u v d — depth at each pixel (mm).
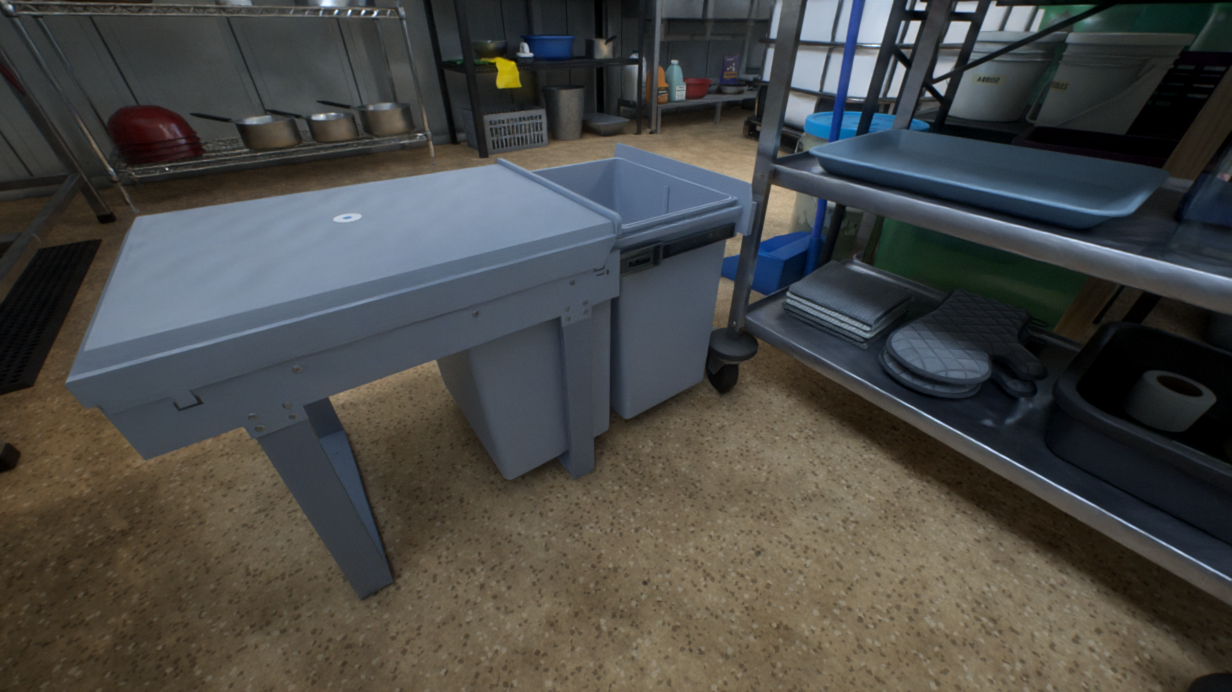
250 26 2084
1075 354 741
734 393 914
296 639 547
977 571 619
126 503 701
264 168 2292
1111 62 1011
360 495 699
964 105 1281
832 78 2208
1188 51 1214
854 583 605
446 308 457
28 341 1037
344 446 779
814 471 756
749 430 831
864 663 529
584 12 2958
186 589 595
